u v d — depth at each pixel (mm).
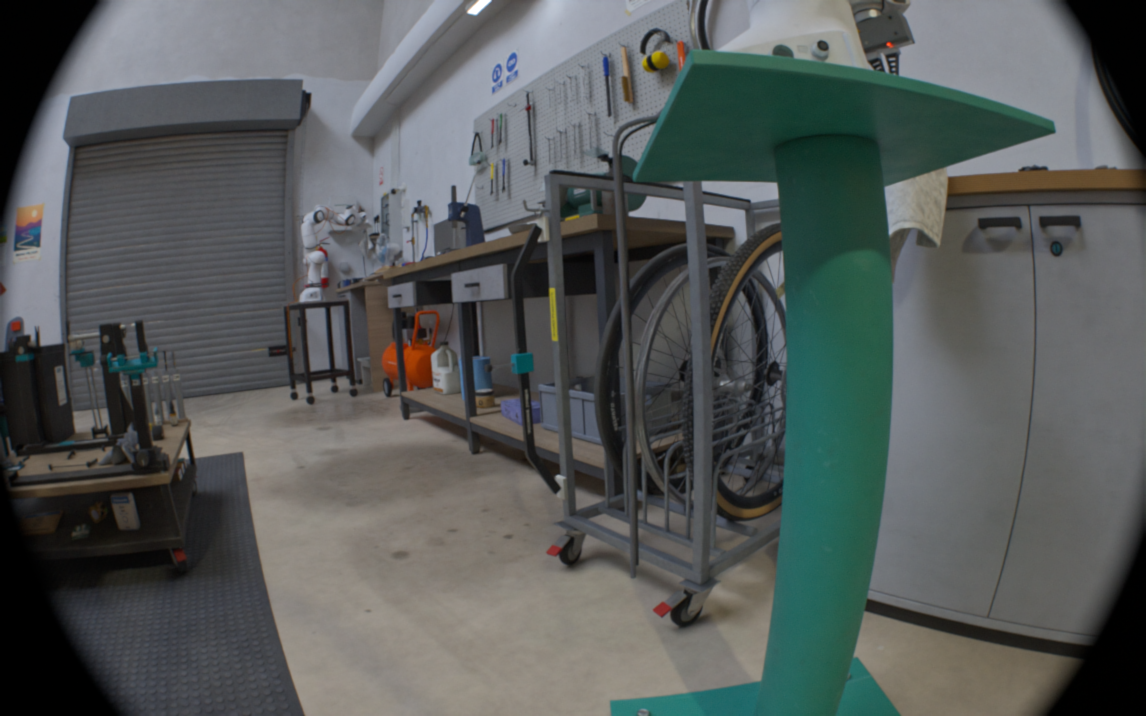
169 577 995
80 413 3128
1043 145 892
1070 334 543
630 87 2050
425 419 3071
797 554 452
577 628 981
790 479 465
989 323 666
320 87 4733
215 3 3763
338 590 1099
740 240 1783
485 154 3116
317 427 2887
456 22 2972
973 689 547
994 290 653
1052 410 574
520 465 2135
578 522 1244
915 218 628
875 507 426
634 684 786
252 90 3956
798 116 356
